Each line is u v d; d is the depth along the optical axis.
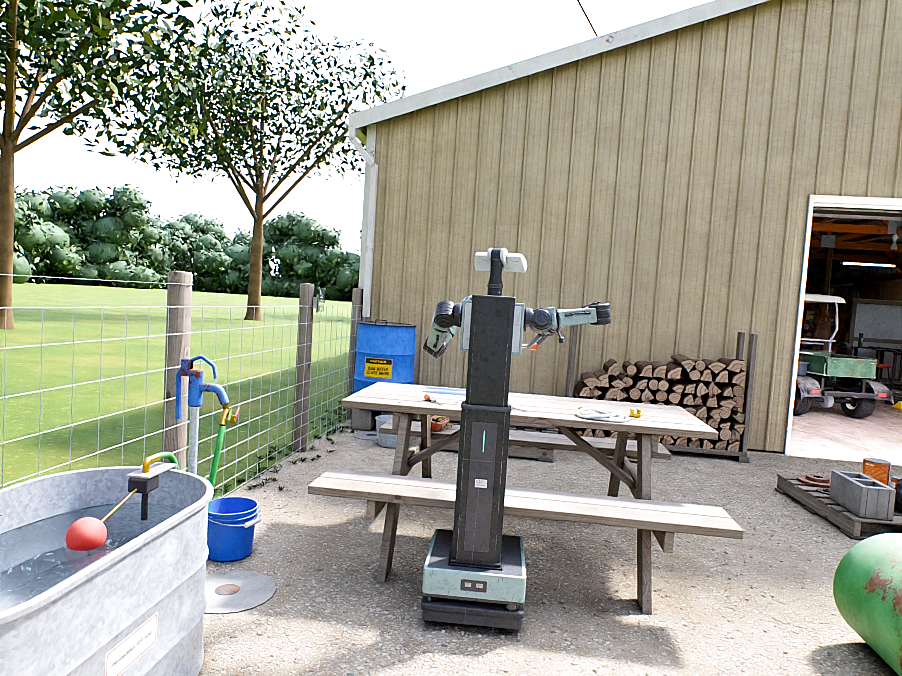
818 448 6.421
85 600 1.470
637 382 5.679
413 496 2.648
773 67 5.877
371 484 2.774
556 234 6.200
